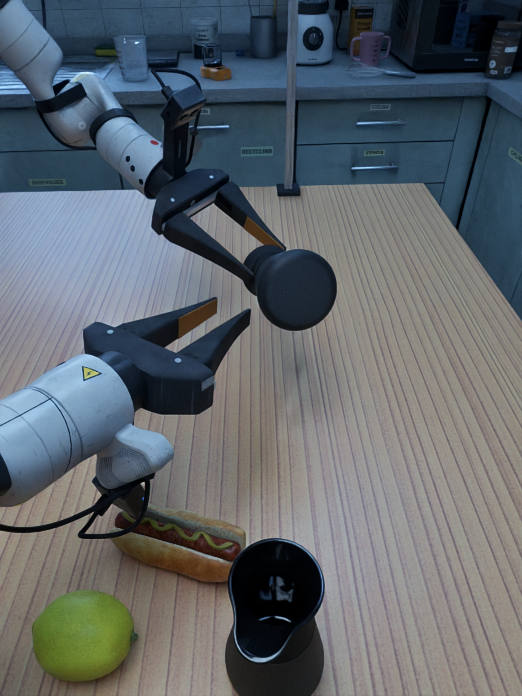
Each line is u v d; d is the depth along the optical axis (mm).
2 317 938
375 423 726
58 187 1769
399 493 636
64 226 1222
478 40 1632
